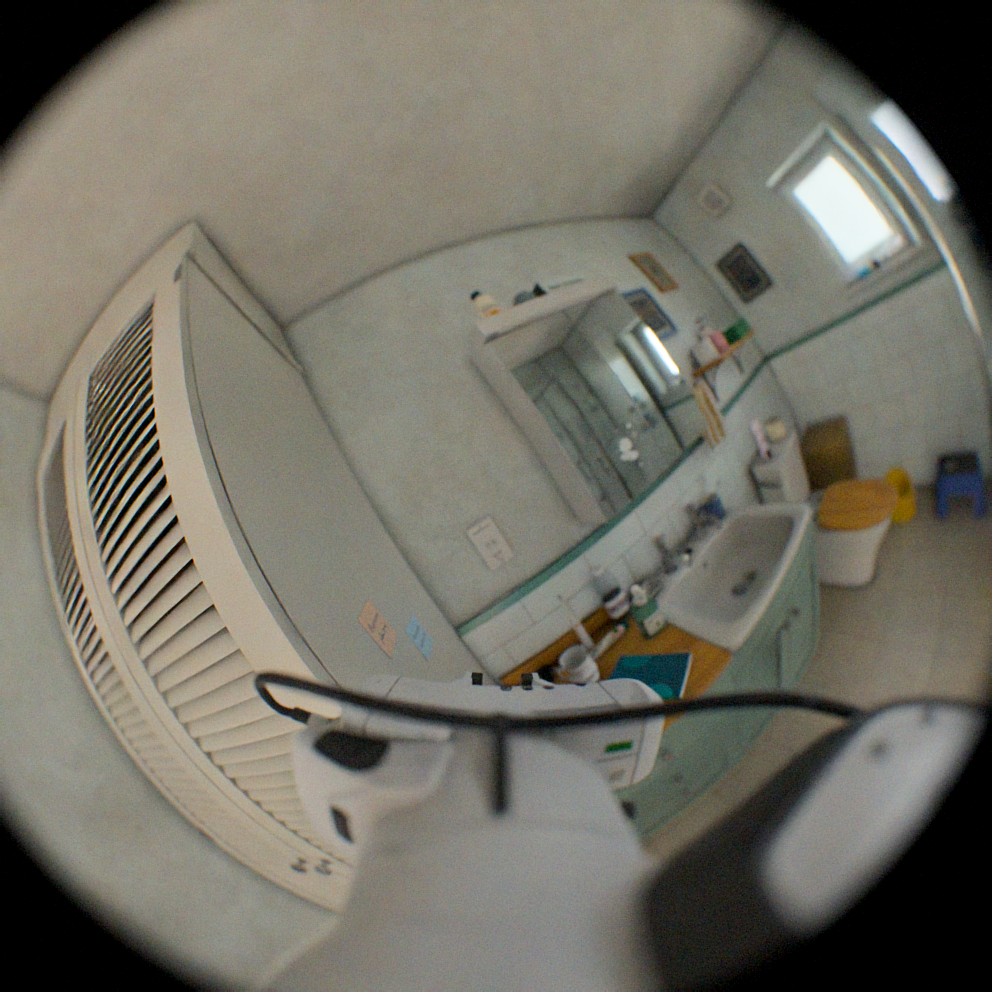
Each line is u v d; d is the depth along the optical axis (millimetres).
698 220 830
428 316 869
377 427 818
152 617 175
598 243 990
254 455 305
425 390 840
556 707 127
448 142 429
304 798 54
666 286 979
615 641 672
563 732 98
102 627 152
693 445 885
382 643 341
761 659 388
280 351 653
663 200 910
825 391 689
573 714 72
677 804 325
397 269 884
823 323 513
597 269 961
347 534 486
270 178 307
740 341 785
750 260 723
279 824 145
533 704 133
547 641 778
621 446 691
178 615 186
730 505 882
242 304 452
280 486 338
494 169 587
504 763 55
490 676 765
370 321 853
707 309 1018
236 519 217
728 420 926
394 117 290
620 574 815
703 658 406
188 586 187
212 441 224
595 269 960
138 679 153
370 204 561
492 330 672
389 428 820
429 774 55
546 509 830
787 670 385
